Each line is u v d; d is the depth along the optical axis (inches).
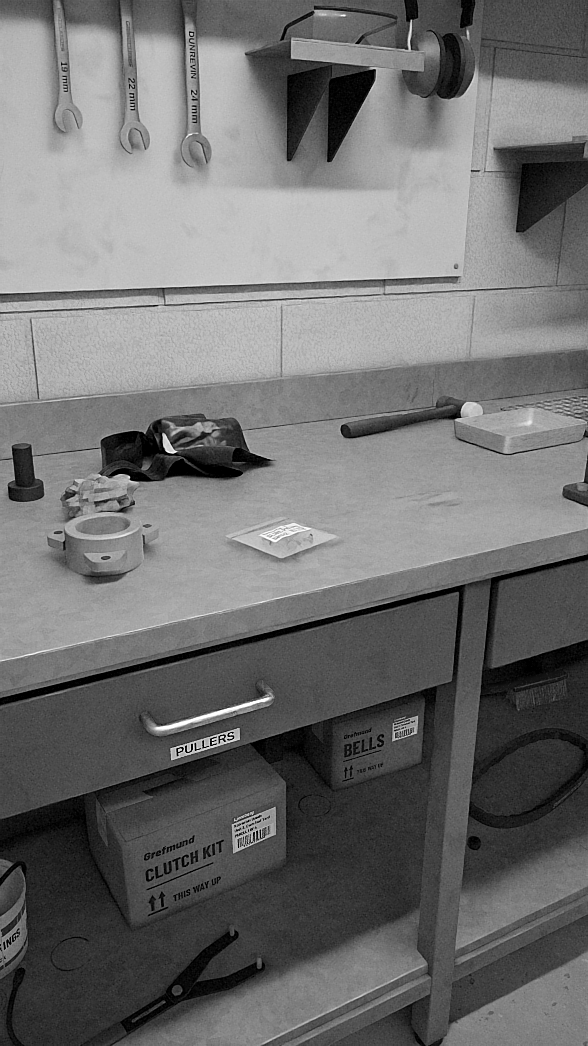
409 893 58.27
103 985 51.27
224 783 57.99
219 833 56.21
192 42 51.69
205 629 34.80
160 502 47.35
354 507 46.88
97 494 44.00
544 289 72.93
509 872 60.20
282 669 39.28
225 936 54.24
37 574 38.12
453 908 51.63
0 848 61.95
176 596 36.14
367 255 62.98
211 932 55.02
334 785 68.04
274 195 58.09
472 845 62.07
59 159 50.97
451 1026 56.83
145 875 54.00
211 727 38.36
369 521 44.85
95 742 35.69
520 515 45.93
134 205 53.87
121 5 49.29
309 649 39.68
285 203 58.65
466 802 49.03
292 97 55.83
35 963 52.70
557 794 66.77
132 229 54.28
